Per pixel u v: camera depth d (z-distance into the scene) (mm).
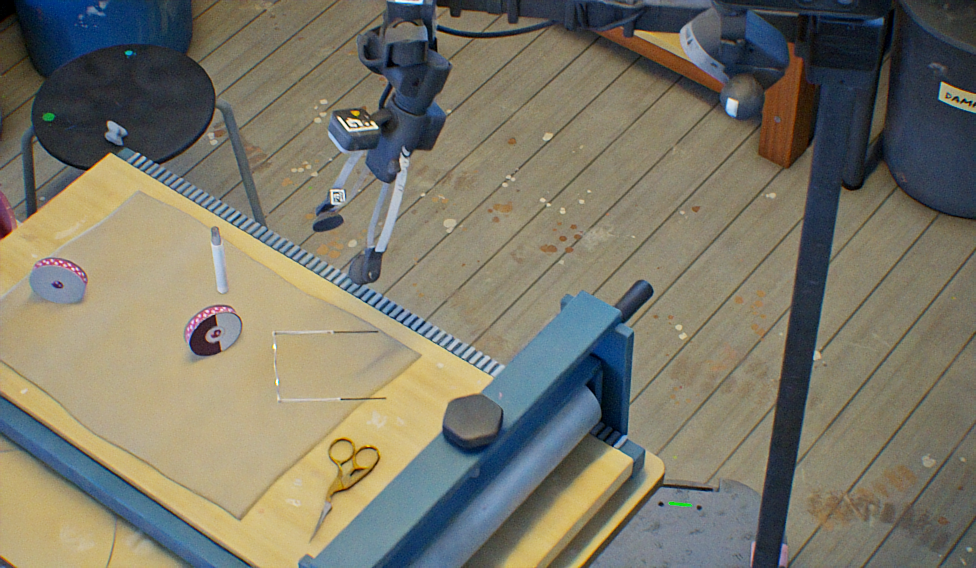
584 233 3882
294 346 2703
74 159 3389
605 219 3906
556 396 2505
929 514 3443
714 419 3584
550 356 2442
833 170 2494
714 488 3345
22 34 4279
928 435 3555
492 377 2668
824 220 2559
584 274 3813
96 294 2768
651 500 3271
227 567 2485
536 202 3937
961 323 3725
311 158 4022
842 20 2301
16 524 2590
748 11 2298
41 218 2865
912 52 3693
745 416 3587
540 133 4063
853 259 3832
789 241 3864
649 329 3722
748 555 3198
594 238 3872
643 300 2577
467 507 2423
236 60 4215
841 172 2496
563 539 2509
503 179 3979
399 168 2466
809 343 2731
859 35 2309
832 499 3466
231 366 2680
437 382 2663
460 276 3812
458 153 4028
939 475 3497
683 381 3641
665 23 2403
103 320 2733
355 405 2637
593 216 3911
